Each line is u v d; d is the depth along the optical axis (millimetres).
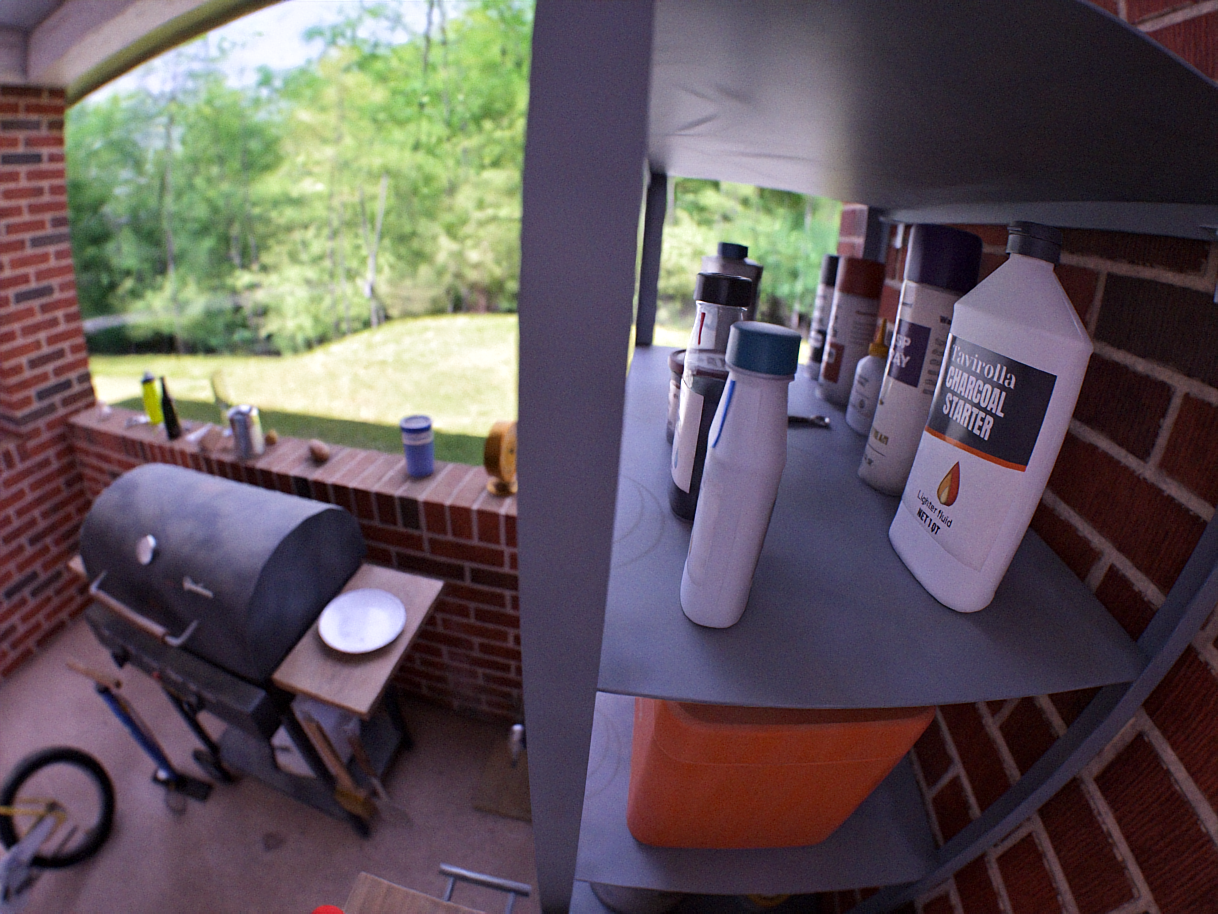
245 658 640
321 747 685
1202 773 103
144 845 730
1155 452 202
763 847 351
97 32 723
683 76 255
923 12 116
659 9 166
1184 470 173
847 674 207
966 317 235
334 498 1167
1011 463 203
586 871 338
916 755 421
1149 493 203
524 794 1195
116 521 712
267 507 803
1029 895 185
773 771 288
